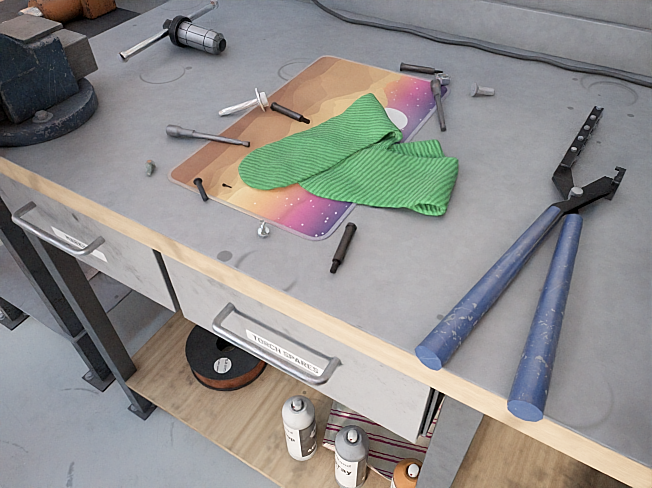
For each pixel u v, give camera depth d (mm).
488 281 436
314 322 469
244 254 493
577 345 415
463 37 835
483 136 631
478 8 797
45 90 636
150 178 580
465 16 815
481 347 415
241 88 724
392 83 726
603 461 373
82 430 1297
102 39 848
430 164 572
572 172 577
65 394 1369
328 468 1054
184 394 1177
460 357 409
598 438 361
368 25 871
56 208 671
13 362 1442
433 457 585
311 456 1068
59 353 1461
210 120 665
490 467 1051
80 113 652
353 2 902
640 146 611
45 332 1513
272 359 519
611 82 722
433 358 391
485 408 410
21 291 1341
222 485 1198
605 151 605
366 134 615
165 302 679
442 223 520
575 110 671
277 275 473
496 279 437
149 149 620
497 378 395
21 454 1256
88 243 691
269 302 491
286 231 515
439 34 844
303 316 473
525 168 583
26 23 634
